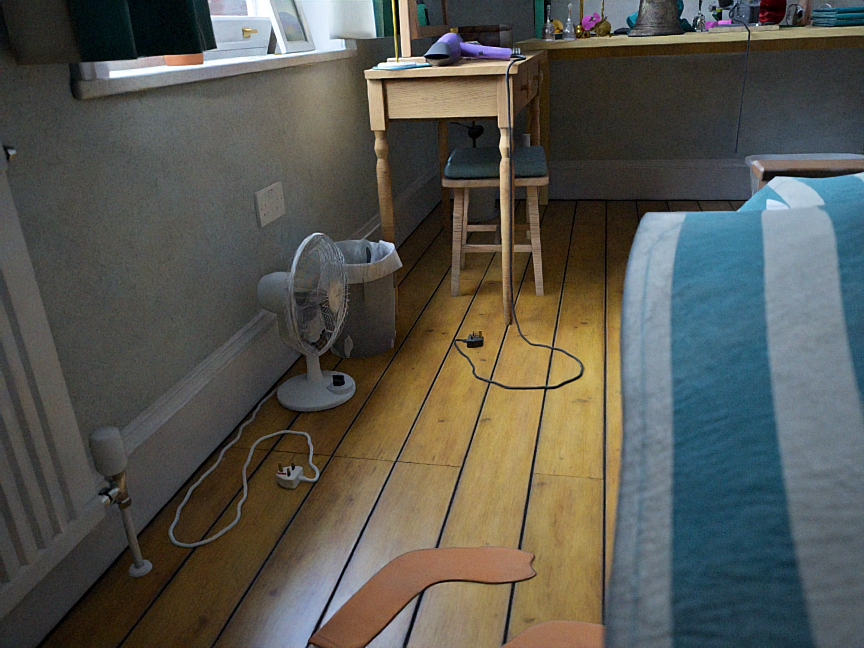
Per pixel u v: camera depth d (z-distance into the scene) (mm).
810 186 971
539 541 1253
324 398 1735
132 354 1314
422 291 2469
